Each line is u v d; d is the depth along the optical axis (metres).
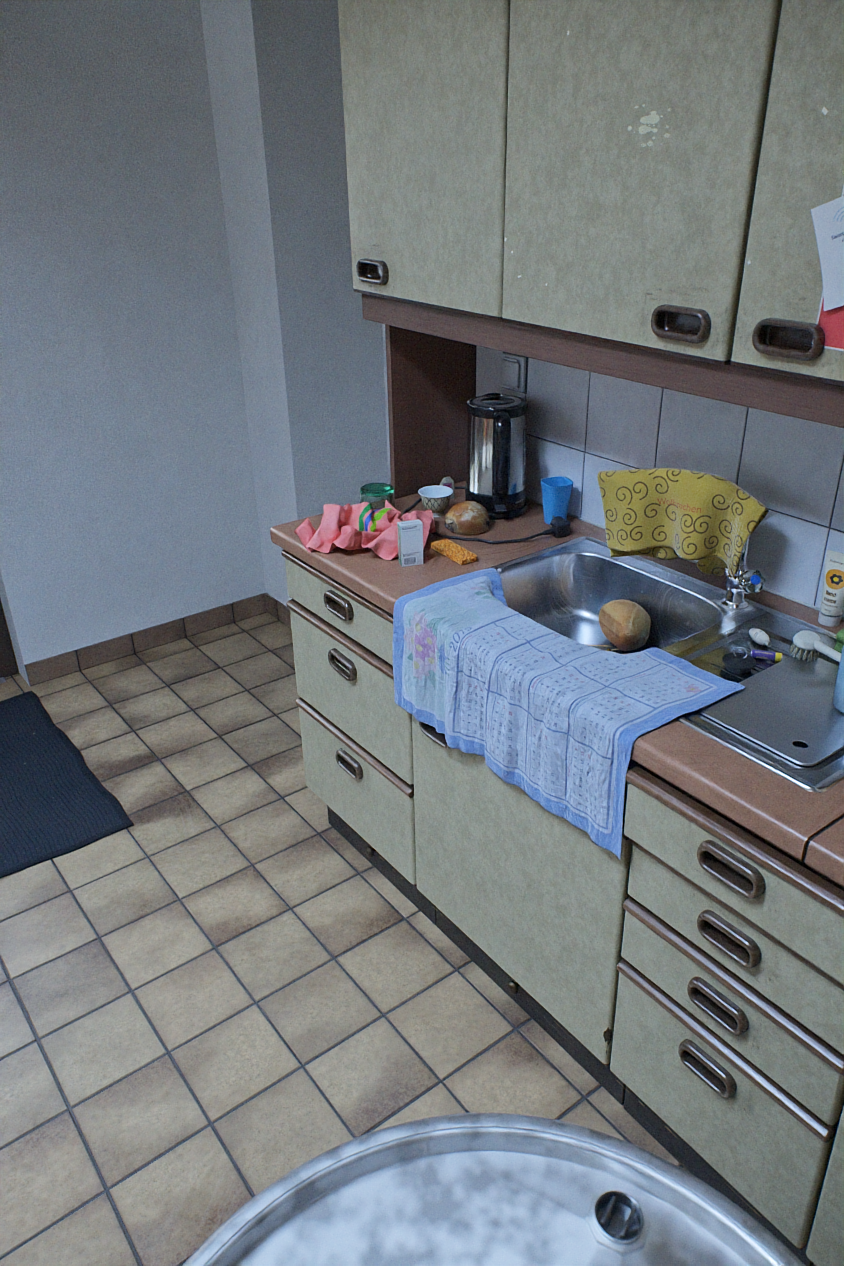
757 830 1.270
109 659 3.492
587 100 1.449
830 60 1.155
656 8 1.317
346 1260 0.827
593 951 1.692
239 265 3.188
